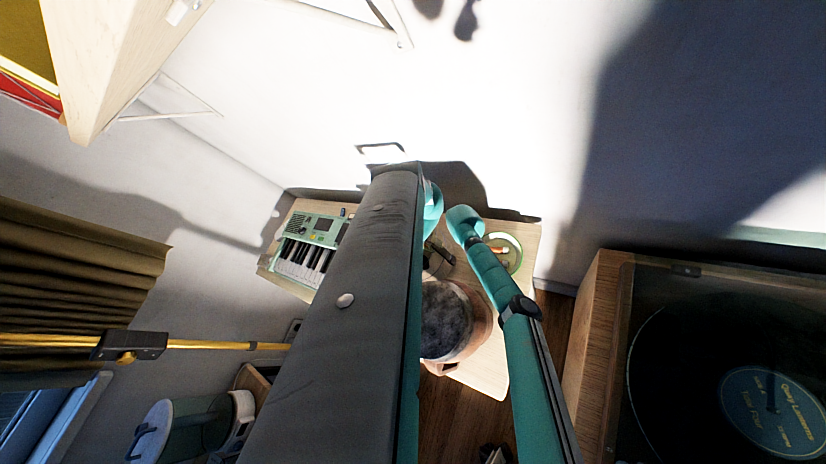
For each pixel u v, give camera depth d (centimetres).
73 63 11.8
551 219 49.8
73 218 51.4
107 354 41.8
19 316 45.2
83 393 60.5
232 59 35.3
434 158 43.5
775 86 17.5
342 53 28.5
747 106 19.4
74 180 55.1
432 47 24.4
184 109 57.8
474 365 43.2
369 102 35.2
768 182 25.0
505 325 9.2
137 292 59.8
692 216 34.2
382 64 28.2
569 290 92.6
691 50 17.5
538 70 23.0
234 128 58.9
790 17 14.1
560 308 101.1
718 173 26.3
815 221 27.3
